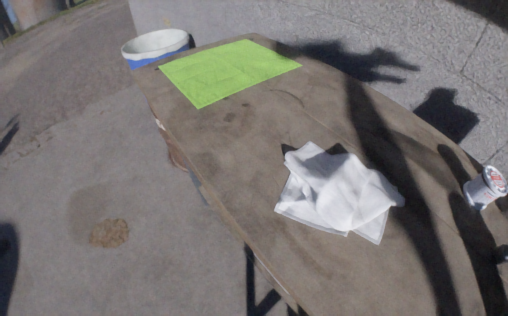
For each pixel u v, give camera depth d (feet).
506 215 0.657
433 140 1.074
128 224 3.313
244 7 2.589
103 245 2.967
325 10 1.725
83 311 2.168
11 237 2.664
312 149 0.996
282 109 1.211
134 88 6.406
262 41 2.001
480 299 0.447
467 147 1.223
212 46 1.897
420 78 1.351
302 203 0.799
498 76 0.821
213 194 0.834
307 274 0.619
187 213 3.546
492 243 0.596
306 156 0.954
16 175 3.762
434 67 1.211
